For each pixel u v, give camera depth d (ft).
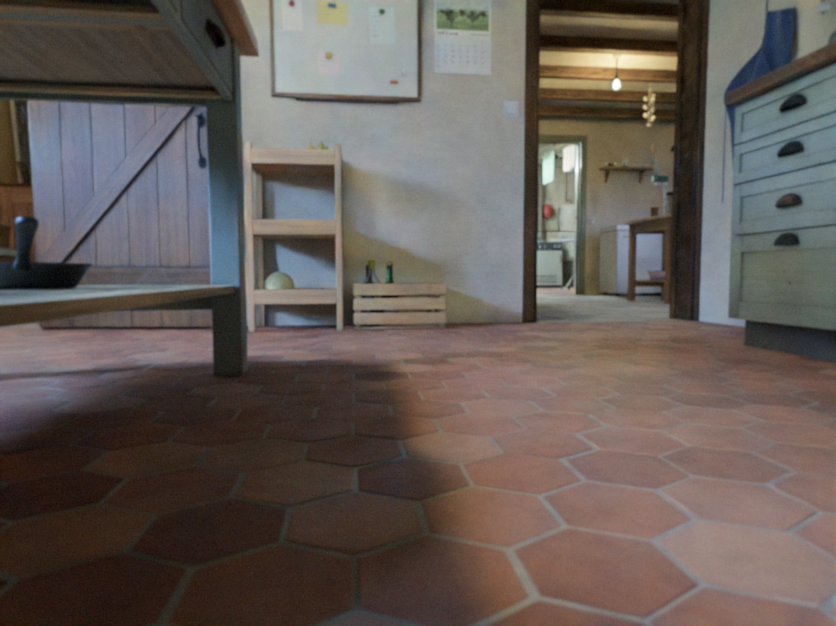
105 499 2.237
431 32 9.884
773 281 6.256
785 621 1.442
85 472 2.532
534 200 10.243
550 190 39.727
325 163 8.737
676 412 3.619
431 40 9.893
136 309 4.904
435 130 10.000
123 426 3.299
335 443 2.954
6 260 14.443
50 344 7.239
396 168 9.963
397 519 2.037
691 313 10.786
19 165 17.200
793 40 8.446
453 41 9.913
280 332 8.711
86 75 4.406
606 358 5.949
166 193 9.116
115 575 1.663
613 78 18.646
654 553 1.786
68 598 1.547
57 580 1.638
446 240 10.148
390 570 1.685
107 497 2.257
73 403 3.900
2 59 4.088
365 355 6.198
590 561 1.738
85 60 4.100
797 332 6.196
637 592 1.568
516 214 10.267
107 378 4.835
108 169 9.109
